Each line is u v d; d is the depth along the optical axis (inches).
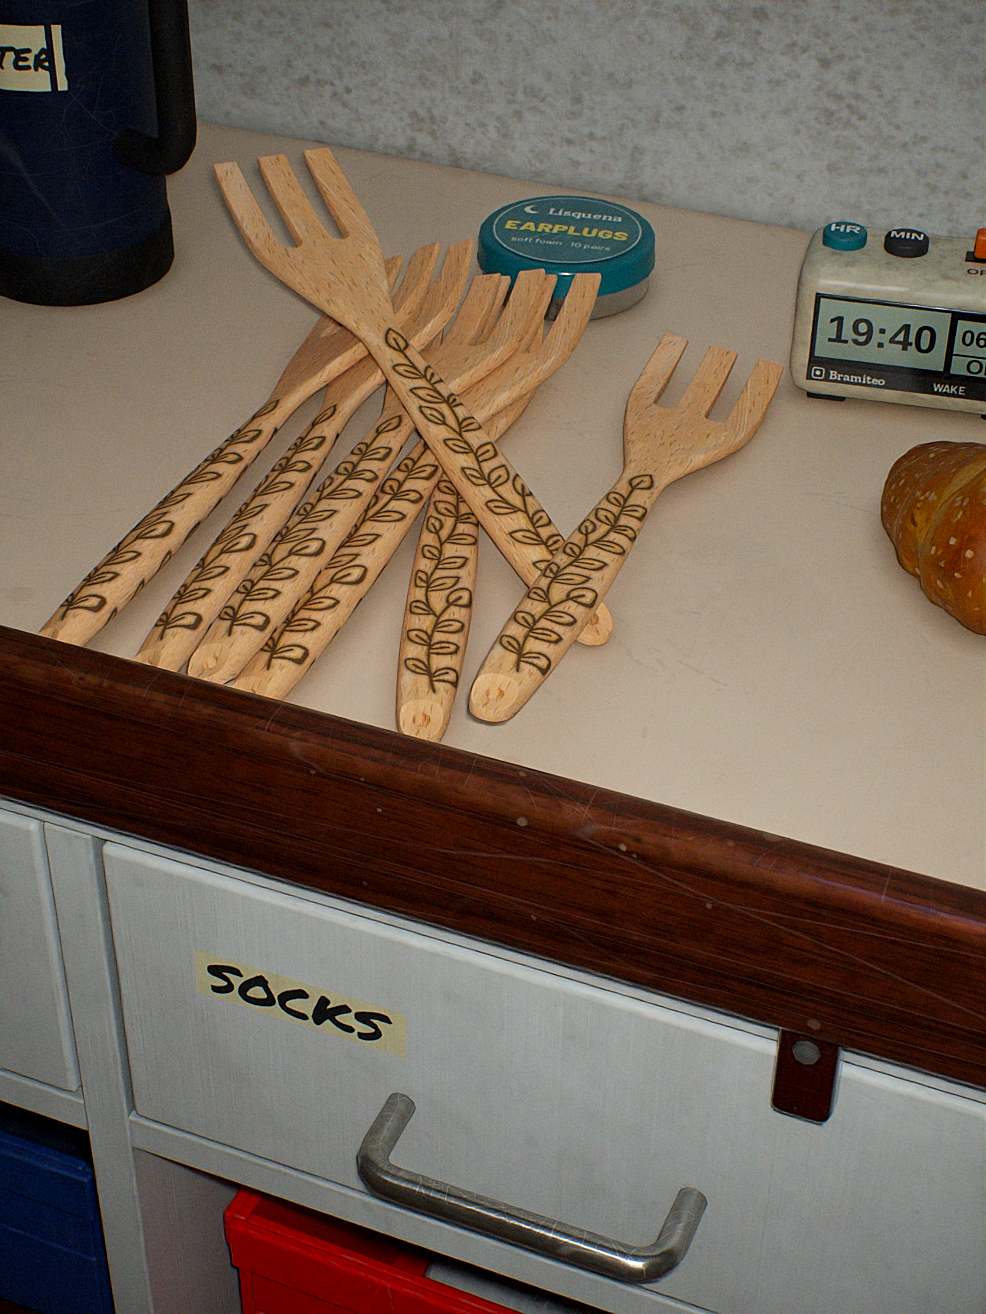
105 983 31.99
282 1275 36.67
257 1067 31.69
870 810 27.41
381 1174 29.58
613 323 37.86
